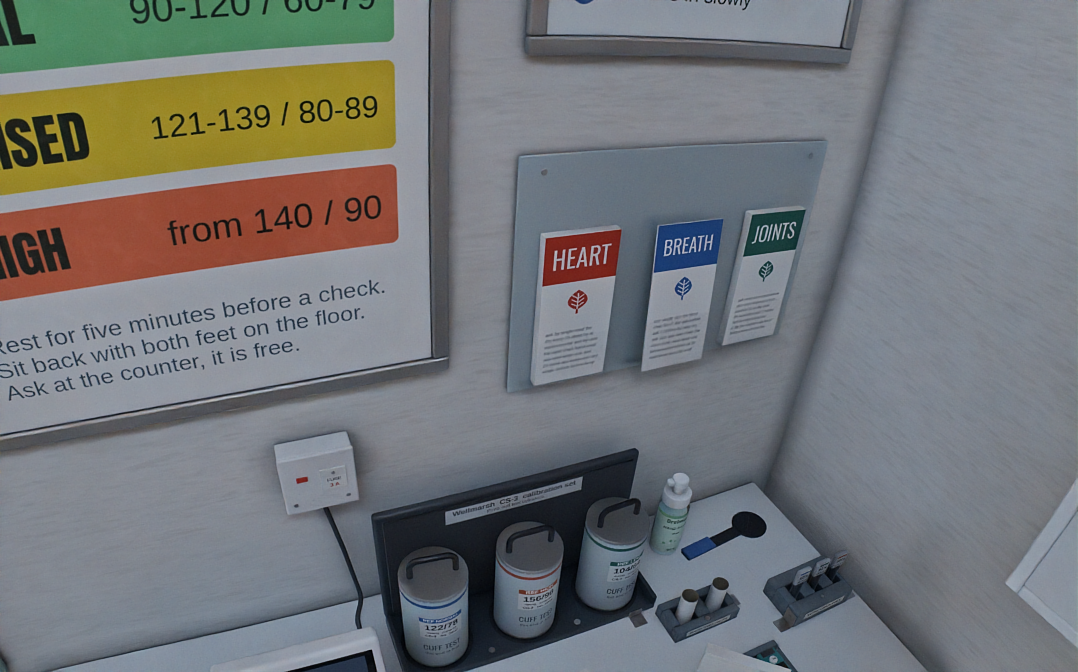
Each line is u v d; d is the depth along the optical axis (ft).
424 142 2.237
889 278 3.161
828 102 2.869
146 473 2.482
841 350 3.537
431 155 2.259
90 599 2.676
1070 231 2.293
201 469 2.576
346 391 2.664
